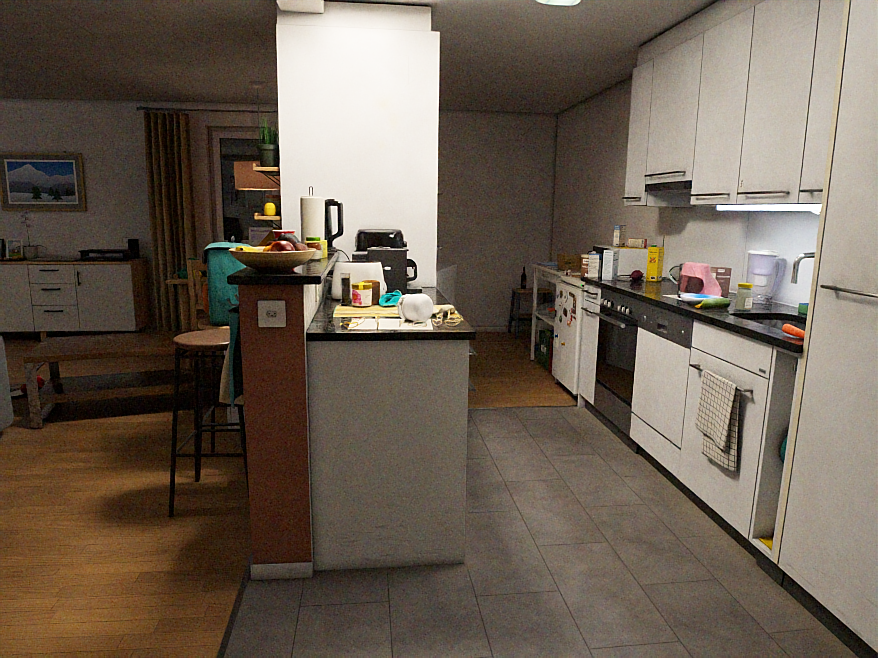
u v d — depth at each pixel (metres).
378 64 3.095
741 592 2.149
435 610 2.037
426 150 3.206
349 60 3.074
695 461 2.676
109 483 2.925
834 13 2.135
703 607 2.065
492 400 4.337
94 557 2.299
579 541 2.483
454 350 2.146
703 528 2.595
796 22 2.332
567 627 1.960
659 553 2.399
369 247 3.046
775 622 1.987
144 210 6.126
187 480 2.978
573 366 4.203
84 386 3.939
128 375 4.217
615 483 3.026
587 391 4.007
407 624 1.965
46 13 3.233
